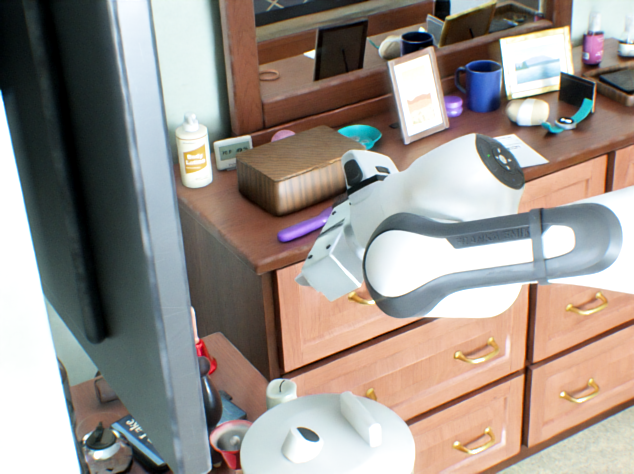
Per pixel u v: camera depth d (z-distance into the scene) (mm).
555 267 908
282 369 2045
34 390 703
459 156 1057
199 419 808
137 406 872
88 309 871
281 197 2018
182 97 2254
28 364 693
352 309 2065
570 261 900
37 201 895
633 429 2734
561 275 911
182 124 2280
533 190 2192
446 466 2424
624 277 901
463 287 960
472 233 953
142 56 663
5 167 630
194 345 778
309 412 1175
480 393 2372
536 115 2313
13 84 844
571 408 2588
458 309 1033
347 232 1168
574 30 2770
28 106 823
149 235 719
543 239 915
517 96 2466
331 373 2103
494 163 1047
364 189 1144
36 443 721
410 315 1000
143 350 804
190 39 2209
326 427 1150
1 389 690
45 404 712
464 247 955
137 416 882
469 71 2385
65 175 811
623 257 892
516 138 2285
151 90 676
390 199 1112
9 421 703
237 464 1422
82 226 837
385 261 995
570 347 2503
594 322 2483
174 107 2253
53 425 722
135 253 746
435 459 2384
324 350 2068
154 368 792
